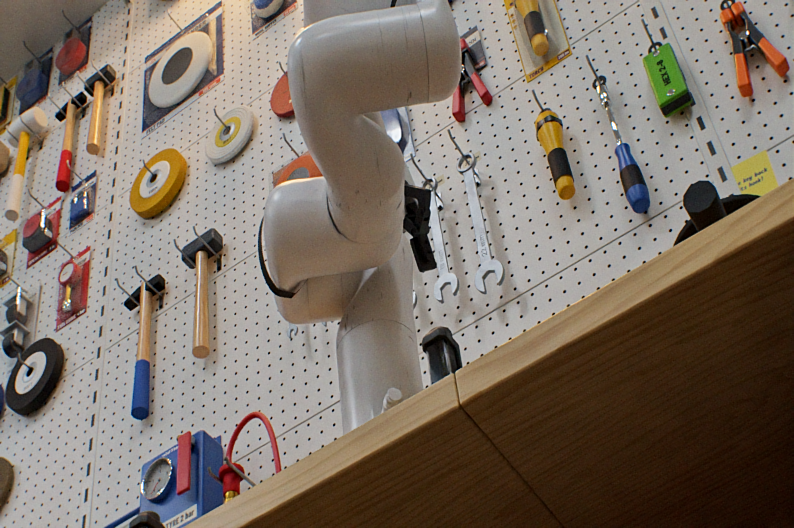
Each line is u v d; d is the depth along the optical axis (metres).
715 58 1.680
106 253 2.392
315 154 1.058
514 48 1.962
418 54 1.037
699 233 0.946
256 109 2.344
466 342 1.677
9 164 2.891
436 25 1.041
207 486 1.768
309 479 1.060
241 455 1.832
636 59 1.775
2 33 3.072
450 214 1.840
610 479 1.107
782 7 1.656
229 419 1.895
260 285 2.033
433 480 1.070
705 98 1.652
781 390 1.049
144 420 2.026
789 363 1.024
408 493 1.078
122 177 2.521
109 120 2.698
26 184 2.777
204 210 2.263
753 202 0.931
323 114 1.031
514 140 1.842
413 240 1.410
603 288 0.975
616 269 1.584
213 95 2.475
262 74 2.402
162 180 2.356
